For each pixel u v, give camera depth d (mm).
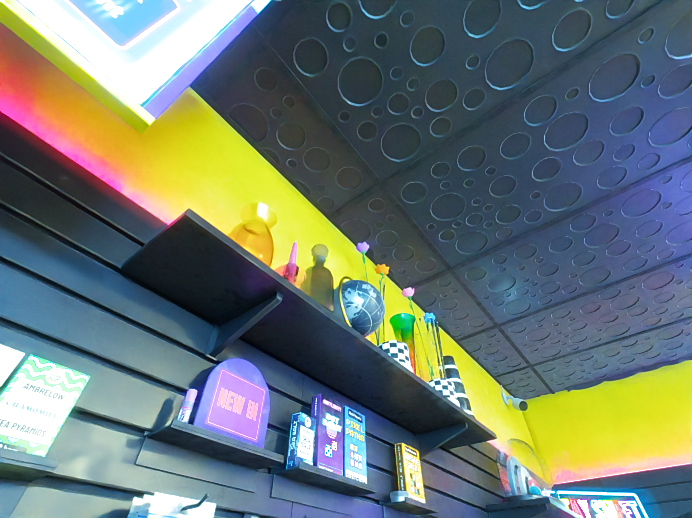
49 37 338
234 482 586
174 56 453
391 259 1606
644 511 1924
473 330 2025
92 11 383
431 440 1125
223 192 960
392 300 1593
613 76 1058
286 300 657
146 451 503
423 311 1878
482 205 1392
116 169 712
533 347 2165
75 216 581
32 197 540
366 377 879
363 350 785
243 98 1097
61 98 685
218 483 564
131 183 726
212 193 920
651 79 1063
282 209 1174
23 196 531
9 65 630
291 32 971
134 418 514
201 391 618
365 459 816
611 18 951
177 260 581
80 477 435
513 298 1814
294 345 771
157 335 617
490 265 1639
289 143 1207
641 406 2262
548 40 988
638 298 1824
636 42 991
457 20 953
